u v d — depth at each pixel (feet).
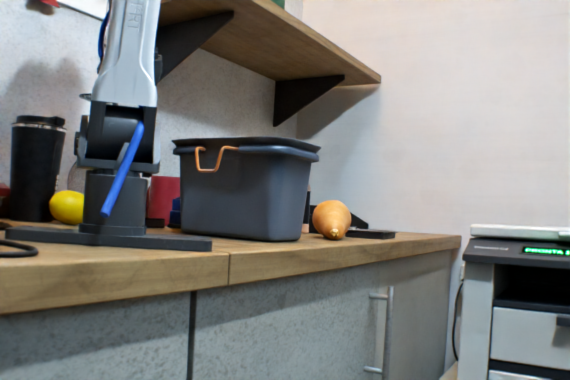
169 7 3.293
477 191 4.442
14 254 1.074
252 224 2.261
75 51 3.157
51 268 1.076
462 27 4.644
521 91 4.310
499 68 4.430
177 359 1.505
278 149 2.178
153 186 3.227
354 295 2.606
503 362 2.684
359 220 4.118
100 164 1.581
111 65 1.596
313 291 2.230
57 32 3.037
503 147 4.354
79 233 1.516
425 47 4.826
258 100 4.915
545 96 4.196
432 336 3.982
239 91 4.656
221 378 1.684
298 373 2.127
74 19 3.140
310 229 3.419
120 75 1.606
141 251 1.457
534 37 4.283
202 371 1.602
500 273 2.971
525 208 4.206
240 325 1.777
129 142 1.650
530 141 4.234
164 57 3.610
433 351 4.028
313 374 2.241
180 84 3.998
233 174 2.311
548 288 3.192
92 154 1.637
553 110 4.151
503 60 4.416
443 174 4.624
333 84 4.797
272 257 1.831
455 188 4.552
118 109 1.669
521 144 4.273
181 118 4.015
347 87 5.240
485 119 4.461
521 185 4.242
